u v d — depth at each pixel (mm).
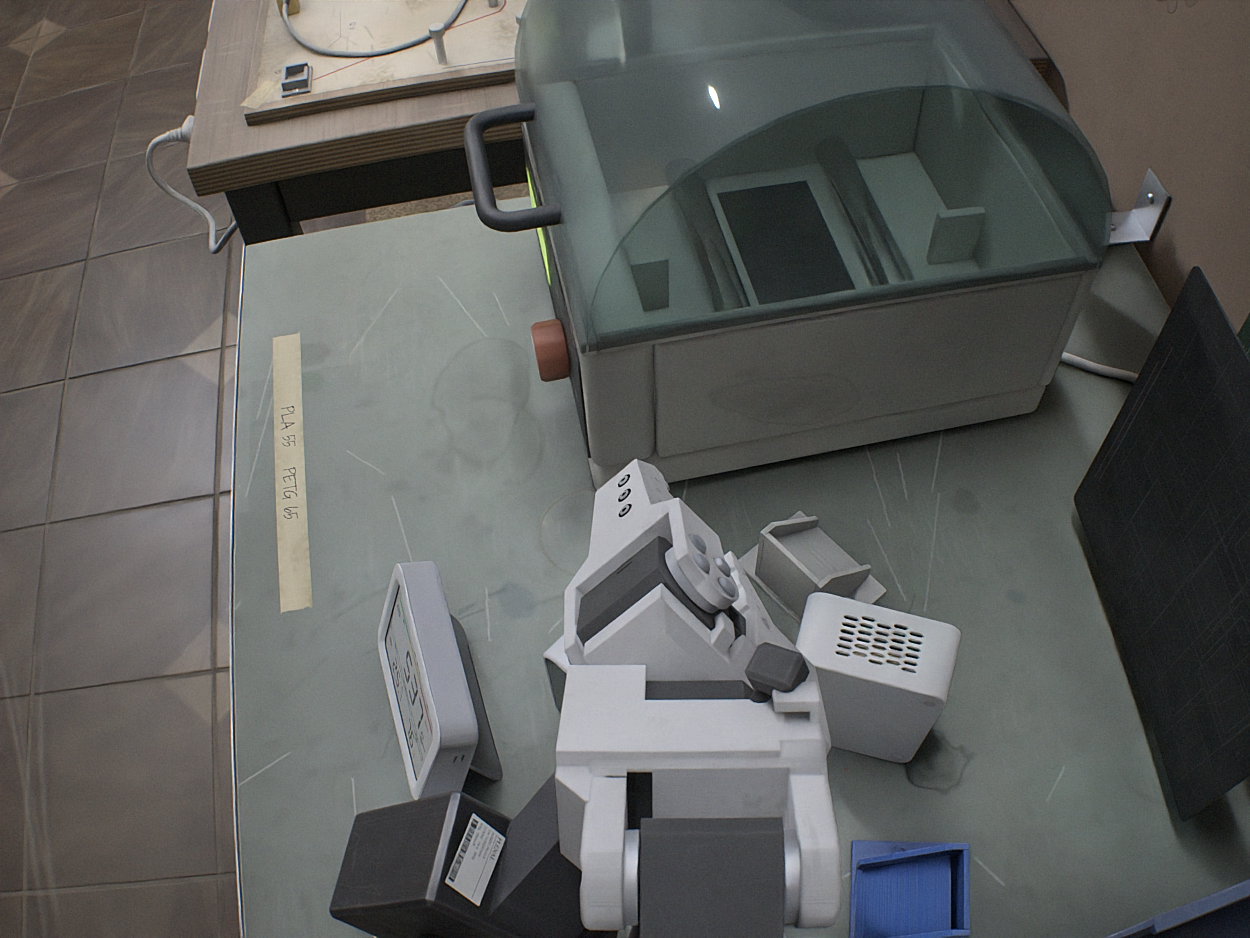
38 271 1883
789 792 234
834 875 209
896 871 480
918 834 508
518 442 636
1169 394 465
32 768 1374
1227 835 496
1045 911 484
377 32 790
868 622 470
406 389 659
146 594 1516
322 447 638
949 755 529
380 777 532
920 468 618
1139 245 730
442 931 270
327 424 647
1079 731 531
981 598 574
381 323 687
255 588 590
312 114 758
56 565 1545
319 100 749
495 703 552
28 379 1741
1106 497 543
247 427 648
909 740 498
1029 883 492
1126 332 669
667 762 237
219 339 1765
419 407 651
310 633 575
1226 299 634
